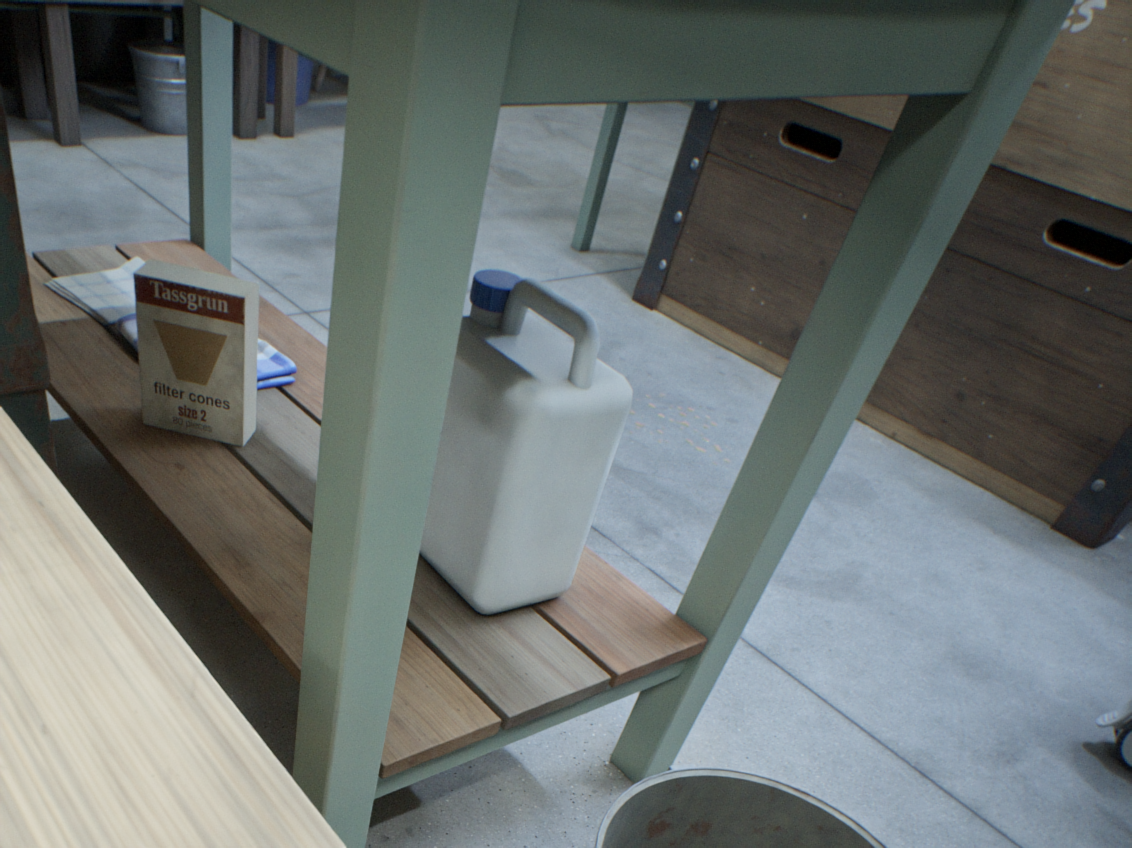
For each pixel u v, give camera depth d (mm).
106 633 310
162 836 255
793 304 1921
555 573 910
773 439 810
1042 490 1666
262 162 2671
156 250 1499
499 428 792
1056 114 1468
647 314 2178
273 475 1067
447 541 914
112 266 1435
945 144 631
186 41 1356
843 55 531
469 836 1032
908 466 1778
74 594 322
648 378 1930
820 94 541
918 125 641
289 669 861
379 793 823
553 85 448
